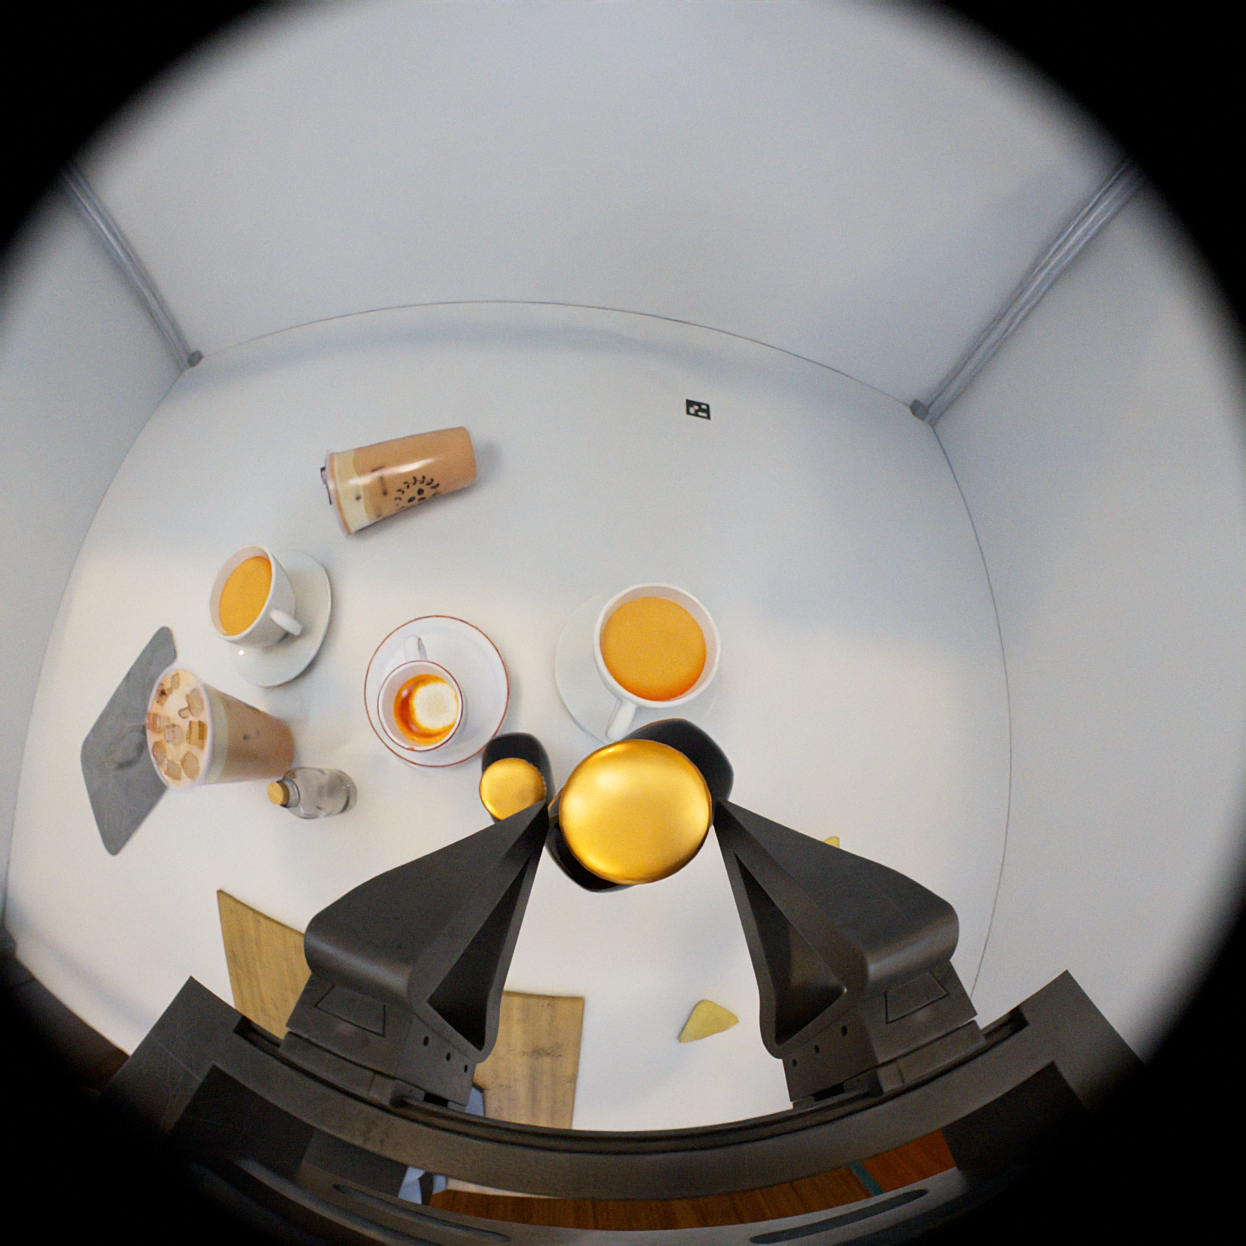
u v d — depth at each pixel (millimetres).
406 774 303
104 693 243
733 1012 251
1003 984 195
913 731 368
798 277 422
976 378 430
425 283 473
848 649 389
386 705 266
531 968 258
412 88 141
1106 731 202
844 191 251
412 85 137
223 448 385
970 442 486
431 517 381
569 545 388
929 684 390
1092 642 247
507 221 380
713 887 300
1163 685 129
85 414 226
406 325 489
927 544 463
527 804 183
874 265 350
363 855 273
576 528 394
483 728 317
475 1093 175
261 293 385
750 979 267
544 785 190
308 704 308
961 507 514
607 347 499
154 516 336
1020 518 390
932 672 396
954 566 461
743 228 364
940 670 398
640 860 75
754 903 78
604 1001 252
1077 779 231
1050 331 226
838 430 508
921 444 550
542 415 440
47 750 175
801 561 416
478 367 461
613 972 264
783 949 66
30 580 182
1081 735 243
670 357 508
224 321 404
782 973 60
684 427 459
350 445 401
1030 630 372
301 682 313
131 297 214
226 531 347
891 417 558
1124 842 130
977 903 294
